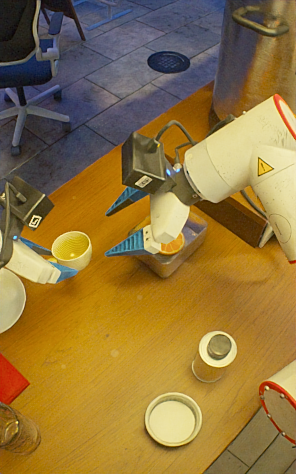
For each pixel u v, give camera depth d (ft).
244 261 2.728
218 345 1.986
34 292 2.598
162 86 8.869
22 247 1.857
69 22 10.784
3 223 1.777
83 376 2.291
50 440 2.068
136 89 8.803
